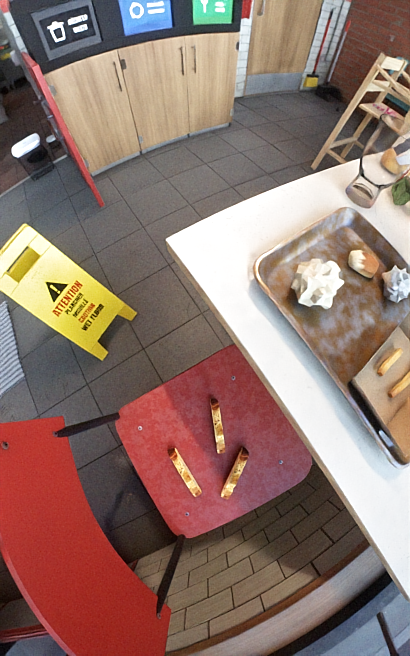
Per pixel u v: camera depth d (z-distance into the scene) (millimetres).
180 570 558
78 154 810
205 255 285
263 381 257
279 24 1083
